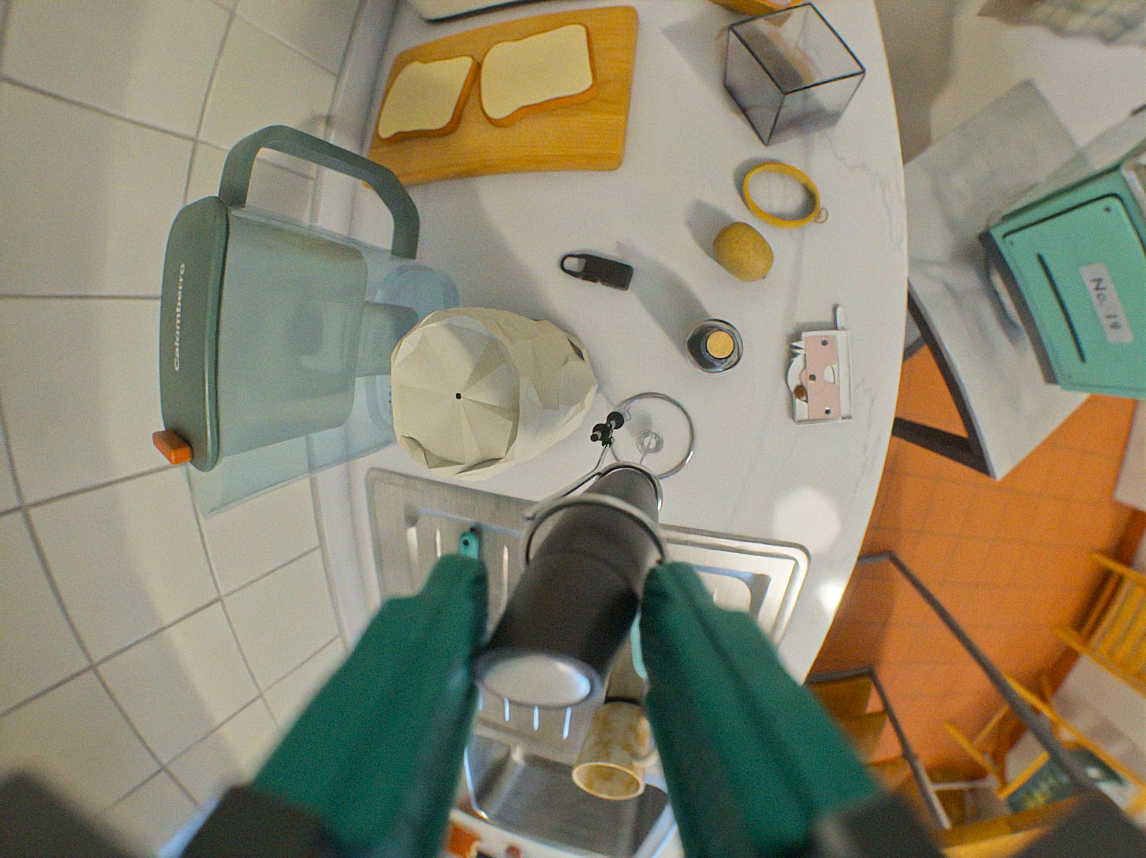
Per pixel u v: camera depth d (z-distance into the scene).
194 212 0.127
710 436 0.310
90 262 0.140
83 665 0.140
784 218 0.252
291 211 0.313
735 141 0.247
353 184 0.366
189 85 0.155
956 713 0.971
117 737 0.151
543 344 0.208
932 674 1.006
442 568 0.077
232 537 0.308
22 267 0.095
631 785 0.325
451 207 0.339
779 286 0.266
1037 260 0.165
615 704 0.392
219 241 0.125
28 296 0.104
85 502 0.161
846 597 1.103
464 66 0.268
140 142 0.142
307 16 0.216
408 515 0.430
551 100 0.256
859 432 0.266
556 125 0.272
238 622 0.309
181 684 0.228
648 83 0.255
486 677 0.070
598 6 0.241
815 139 0.223
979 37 0.203
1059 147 0.170
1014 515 0.814
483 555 0.414
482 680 0.072
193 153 0.189
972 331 0.287
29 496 0.118
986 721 0.909
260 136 0.138
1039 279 0.173
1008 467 0.292
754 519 0.310
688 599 0.069
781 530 0.304
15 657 0.093
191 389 0.149
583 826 0.574
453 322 0.195
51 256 0.111
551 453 0.358
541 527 0.375
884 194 0.215
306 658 0.403
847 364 0.255
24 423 0.113
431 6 0.253
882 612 1.061
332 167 0.210
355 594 0.479
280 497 0.369
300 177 0.308
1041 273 0.167
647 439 0.327
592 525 0.108
